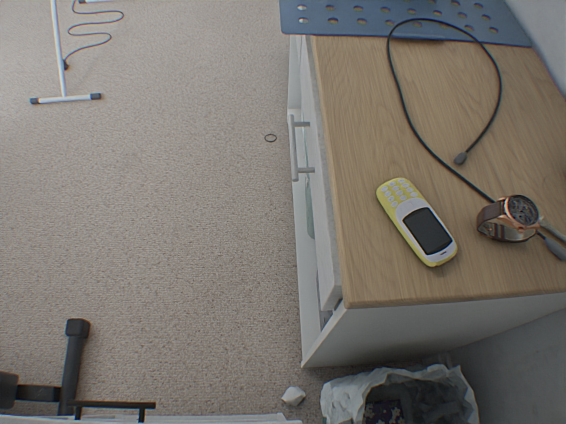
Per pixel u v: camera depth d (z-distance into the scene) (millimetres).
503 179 445
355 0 618
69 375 1046
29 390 990
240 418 999
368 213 417
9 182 1435
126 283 1247
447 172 447
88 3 2062
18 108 1638
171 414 1055
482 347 828
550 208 426
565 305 518
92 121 1597
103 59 1802
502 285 378
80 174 1459
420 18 593
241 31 1918
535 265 389
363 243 399
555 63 564
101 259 1286
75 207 1385
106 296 1223
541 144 476
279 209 1400
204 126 1589
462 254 395
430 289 375
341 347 726
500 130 485
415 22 598
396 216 402
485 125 488
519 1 636
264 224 1368
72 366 1061
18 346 1127
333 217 446
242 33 1910
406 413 1054
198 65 1780
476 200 429
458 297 373
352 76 525
